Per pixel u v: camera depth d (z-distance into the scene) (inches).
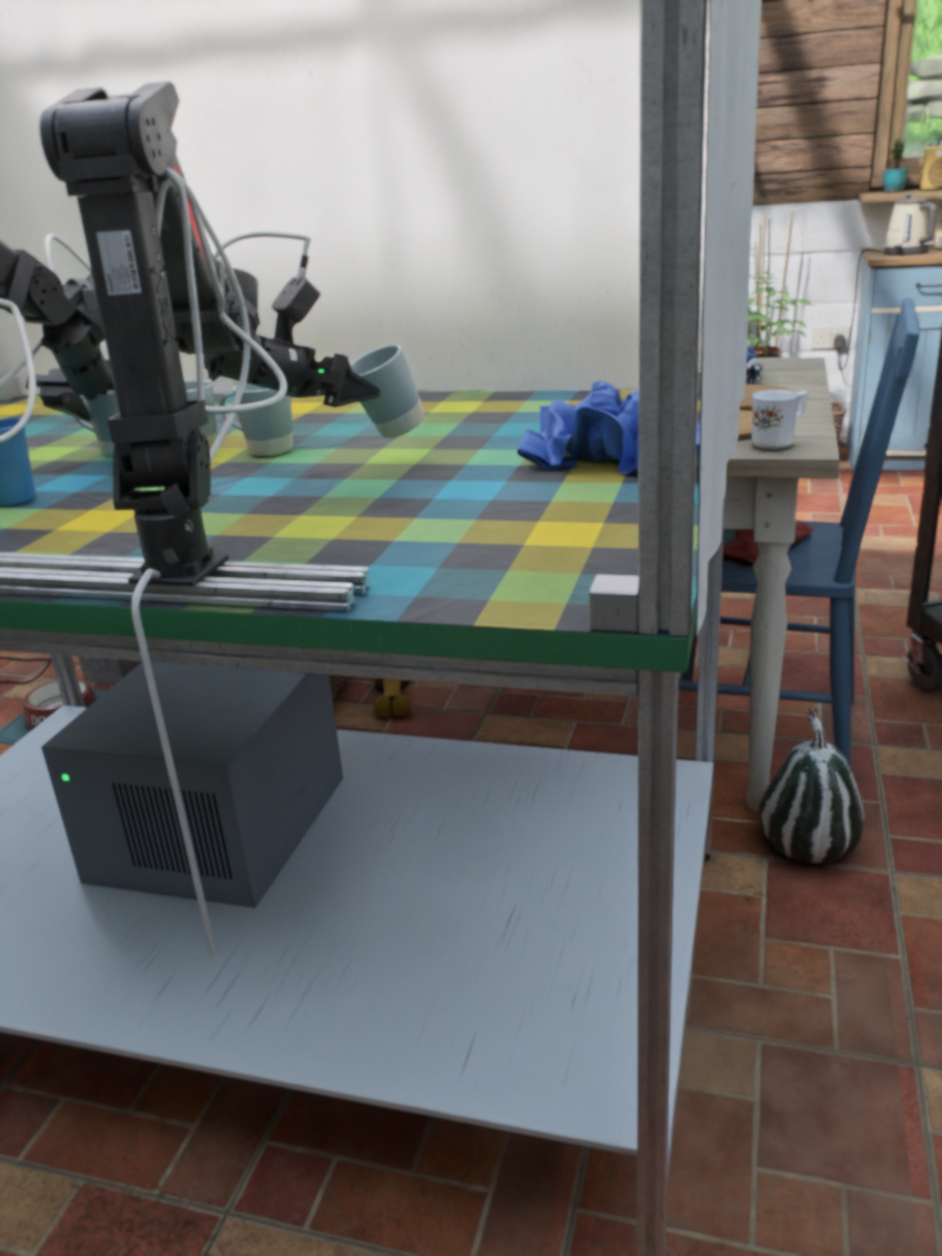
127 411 35.93
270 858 63.54
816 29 150.00
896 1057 59.62
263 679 66.91
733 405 48.81
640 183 27.02
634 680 34.21
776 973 66.20
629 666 33.28
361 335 68.43
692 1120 56.79
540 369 66.14
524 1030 51.97
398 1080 49.72
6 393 75.89
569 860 64.02
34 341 75.58
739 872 75.45
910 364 69.12
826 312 166.00
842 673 80.57
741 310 49.00
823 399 80.45
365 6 59.44
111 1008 55.40
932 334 148.48
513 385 67.19
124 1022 54.41
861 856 76.10
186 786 59.13
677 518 30.68
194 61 63.40
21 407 73.42
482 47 58.94
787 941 68.78
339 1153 56.50
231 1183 55.31
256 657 37.95
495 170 61.67
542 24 57.55
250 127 64.33
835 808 72.72
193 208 36.48
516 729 96.25
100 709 64.75
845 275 162.96
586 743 93.12
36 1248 52.77
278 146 64.47
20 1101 61.27
